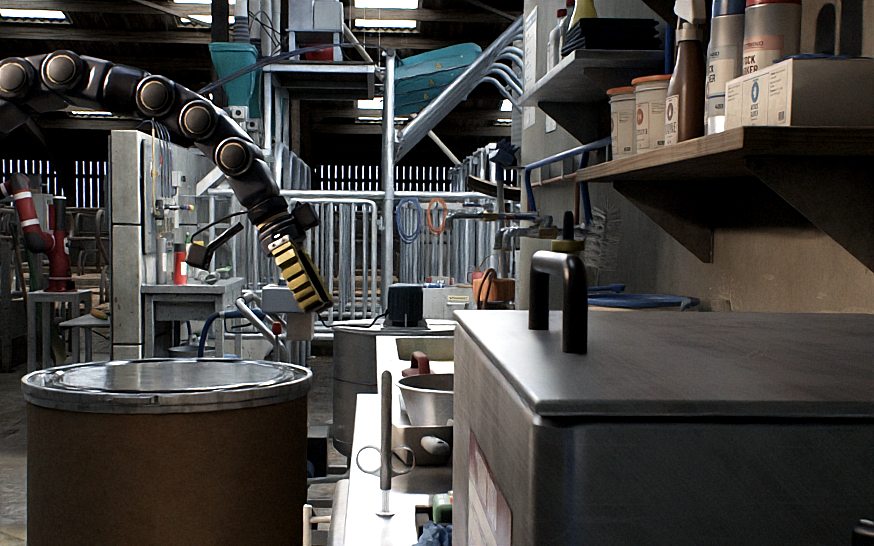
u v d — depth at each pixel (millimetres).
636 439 402
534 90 2814
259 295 8663
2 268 9299
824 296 1519
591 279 3113
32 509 2246
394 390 2354
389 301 3908
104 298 14851
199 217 7770
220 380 2307
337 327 3956
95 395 2112
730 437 404
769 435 405
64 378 2322
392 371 2657
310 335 4114
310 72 8198
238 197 1269
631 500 404
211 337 7015
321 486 5385
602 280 2964
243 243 7680
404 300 3876
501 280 1456
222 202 8954
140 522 2125
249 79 7527
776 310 1695
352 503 1318
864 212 1301
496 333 642
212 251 1286
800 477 406
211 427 2147
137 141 5768
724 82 1486
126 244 5795
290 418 2288
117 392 2145
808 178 1295
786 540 407
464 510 702
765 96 1266
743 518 406
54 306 10673
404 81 8236
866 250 1304
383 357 2935
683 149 1385
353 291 7045
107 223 6290
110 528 2130
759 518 406
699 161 1414
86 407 2124
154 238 6058
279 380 2340
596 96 2895
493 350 556
